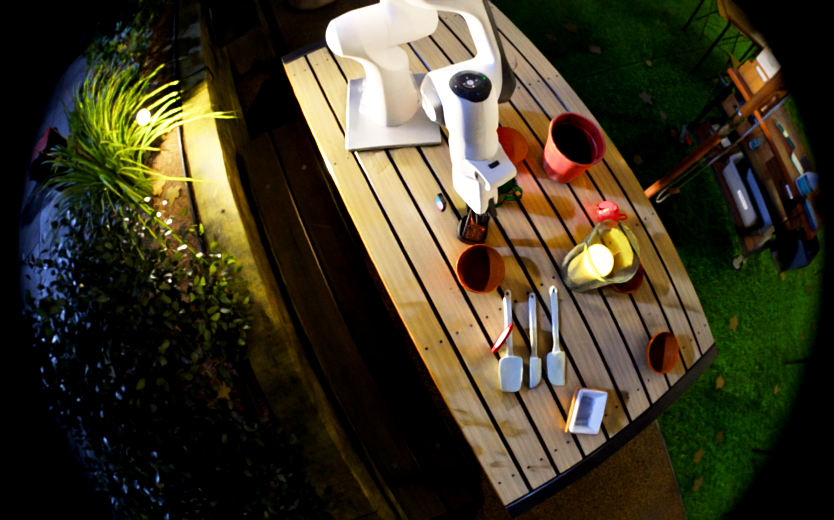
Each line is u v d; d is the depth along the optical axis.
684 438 1.479
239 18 1.603
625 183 1.013
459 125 0.572
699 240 1.767
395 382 1.164
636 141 1.917
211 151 1.141
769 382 1.520
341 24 0.666
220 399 0.889
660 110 1.971
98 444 0.523
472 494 1.065
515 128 1.052
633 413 0.847
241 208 1.127
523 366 0.888
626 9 2.276
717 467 1.406
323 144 1.037
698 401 1.533
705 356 0.878
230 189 1.103
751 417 1.463
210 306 0.880
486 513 1.426
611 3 2.270
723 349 1.599
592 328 0.909
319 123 1.055
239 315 1.005
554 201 0.995
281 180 1.335
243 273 1.036
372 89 0.908
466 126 0.567
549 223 0.979
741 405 1.490
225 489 0.719
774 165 1.150
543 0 2.225
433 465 1.094
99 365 0.566
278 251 1.267
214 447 0.911
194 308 1.018
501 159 0.636
